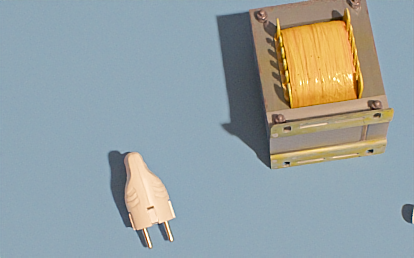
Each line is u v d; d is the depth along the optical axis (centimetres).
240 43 108.3
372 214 102.0
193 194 103.5
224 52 108.1
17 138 106.2
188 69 107.7
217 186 103.6
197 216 102.8
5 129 106.6
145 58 108.3
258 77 102.6
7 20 110.4
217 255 101.5
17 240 102.9
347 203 102.5
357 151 102.6
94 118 106.5
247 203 102.9
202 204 103.1
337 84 97.9
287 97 98.7
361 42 100.5
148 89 107.2
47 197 104.1
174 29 109.1
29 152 105.7
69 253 102.2
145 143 105.4
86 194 104.0
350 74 97.9
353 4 101.2
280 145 100.2
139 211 99.3
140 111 106.5
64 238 102.7
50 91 107.6
